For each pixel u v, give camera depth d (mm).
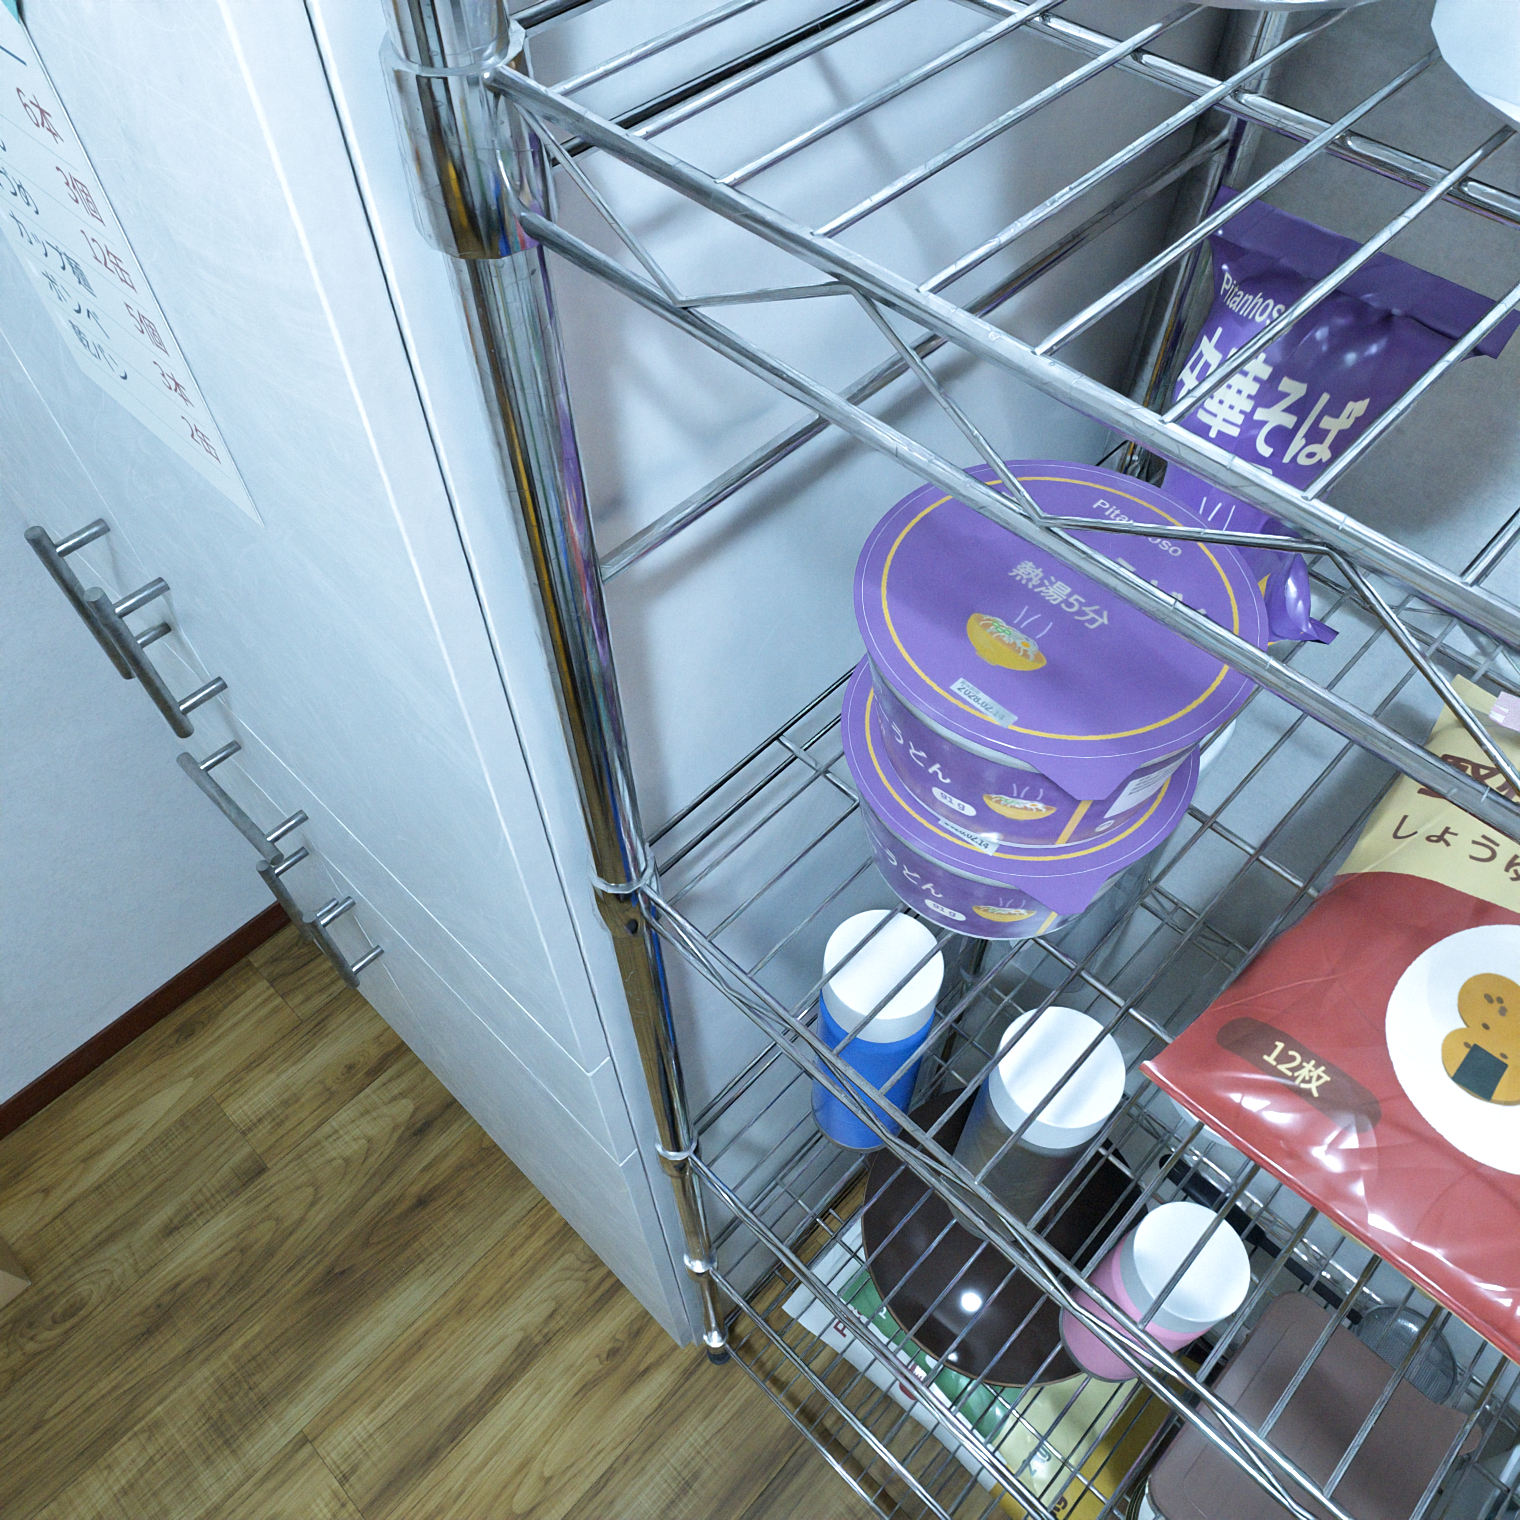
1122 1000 496
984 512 220
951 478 222
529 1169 1499
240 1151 1697
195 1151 1698
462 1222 1641
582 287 351
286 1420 1506
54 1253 1621
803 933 864
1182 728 382
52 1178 1678
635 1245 1134
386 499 350
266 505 452
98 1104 1737
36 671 1328
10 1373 1538
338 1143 1703
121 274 399
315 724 663
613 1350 1549
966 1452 1325
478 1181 1672
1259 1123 425
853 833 817
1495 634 162
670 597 481
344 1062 1771
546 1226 1637
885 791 460
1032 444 657
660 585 471
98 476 678
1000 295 479
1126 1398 748
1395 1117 418
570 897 569
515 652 428
